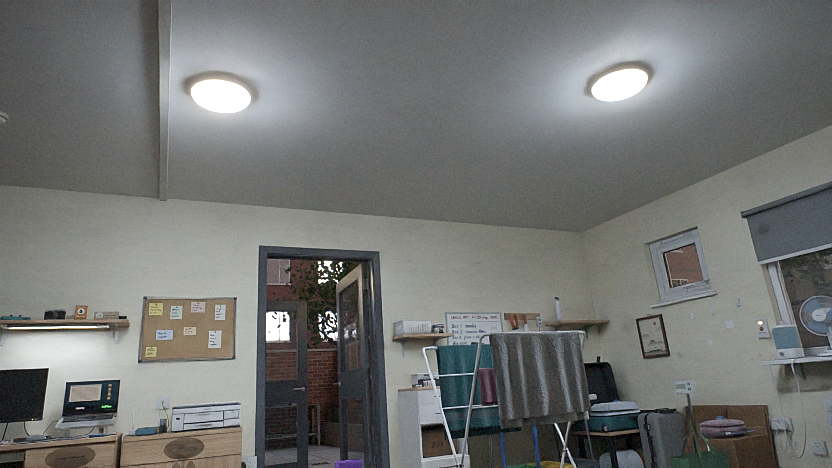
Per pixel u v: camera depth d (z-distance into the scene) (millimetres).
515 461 4766
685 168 4318
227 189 4078
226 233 4282
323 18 2327
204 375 3909
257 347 4109
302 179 3994
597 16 2441
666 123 3524
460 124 3340
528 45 2613
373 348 4582
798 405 3805
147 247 4003
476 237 5316
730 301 4314
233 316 4105
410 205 4709
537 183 4410
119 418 3610
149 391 3731
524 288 5380
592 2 2348
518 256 5469
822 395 3671
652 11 2434
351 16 2327
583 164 4092
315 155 3619
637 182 4551
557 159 3966
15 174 3579
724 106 3354
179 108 2939
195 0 2172
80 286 3743
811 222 3788
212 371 3939
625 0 2351
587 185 4536
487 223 5381
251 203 4395
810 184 3824
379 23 2384
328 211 4711
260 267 4302
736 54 2812
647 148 3888
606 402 5335
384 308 4670
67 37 2330
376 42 2510
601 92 2970
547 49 2655
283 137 3343
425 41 2528
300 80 2763
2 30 2261
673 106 3308
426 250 5026
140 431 3254
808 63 2944
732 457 3598
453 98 3038
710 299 4475
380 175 4024
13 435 3348
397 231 4954
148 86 2721
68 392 3363
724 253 4387
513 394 2187
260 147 3451
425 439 4155
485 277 5219
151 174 3727
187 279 4055
